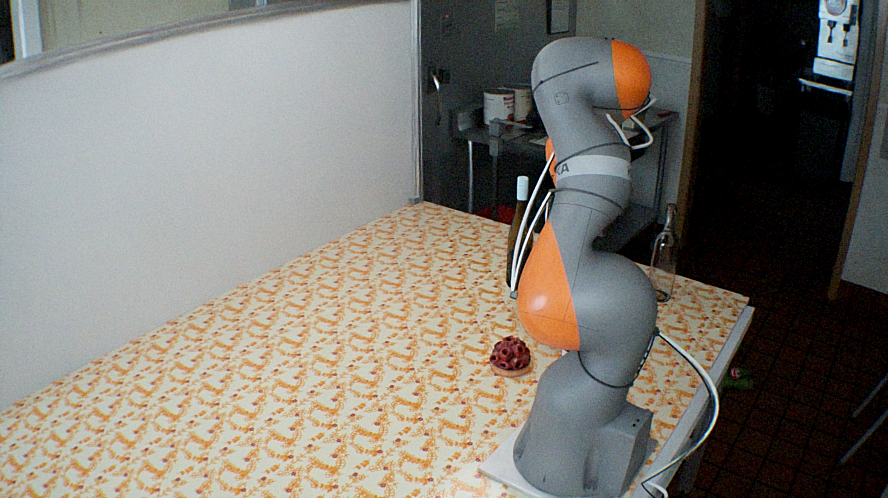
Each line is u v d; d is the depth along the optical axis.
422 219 2.365
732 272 3.791
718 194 5.004
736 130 6.900
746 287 3.620
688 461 2.131
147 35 1.395
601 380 1.098
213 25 1.546
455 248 2.152
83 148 1.365
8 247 1.250
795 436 2.439
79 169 1.371
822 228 4.432
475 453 1.294
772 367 2.898
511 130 3.178
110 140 1.424
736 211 4.687
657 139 3.881
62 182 1.339
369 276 1.975
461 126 3.198
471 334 1.694
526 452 1.210
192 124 1.621
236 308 1.792
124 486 1.140
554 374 1.167
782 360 2.947
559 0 3.667
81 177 1.382
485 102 3.199
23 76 1.174
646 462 1.255
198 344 1.622
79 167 1.370
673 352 1.610
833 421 2.498
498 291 1.898
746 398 2.696
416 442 1.322
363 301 1.841
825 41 5.336
